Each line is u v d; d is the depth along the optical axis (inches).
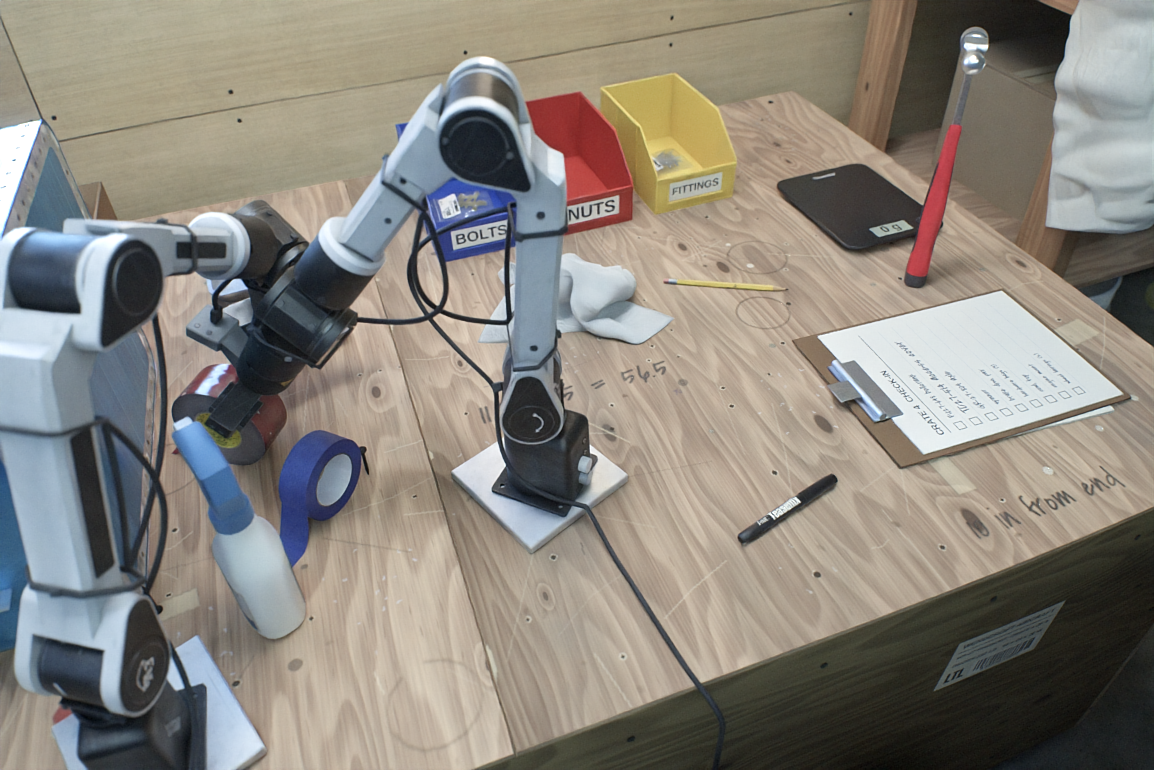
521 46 58.85
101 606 22.68
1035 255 54.79
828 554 32.08
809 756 36.51
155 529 34.43
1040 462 35.15
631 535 33.09
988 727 43.83
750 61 65.87
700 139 55.42
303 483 32.23
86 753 23.42
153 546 33.76
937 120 76.37
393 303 45.91
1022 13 72.12
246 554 27.77
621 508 34.15
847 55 68.64
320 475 32.80
